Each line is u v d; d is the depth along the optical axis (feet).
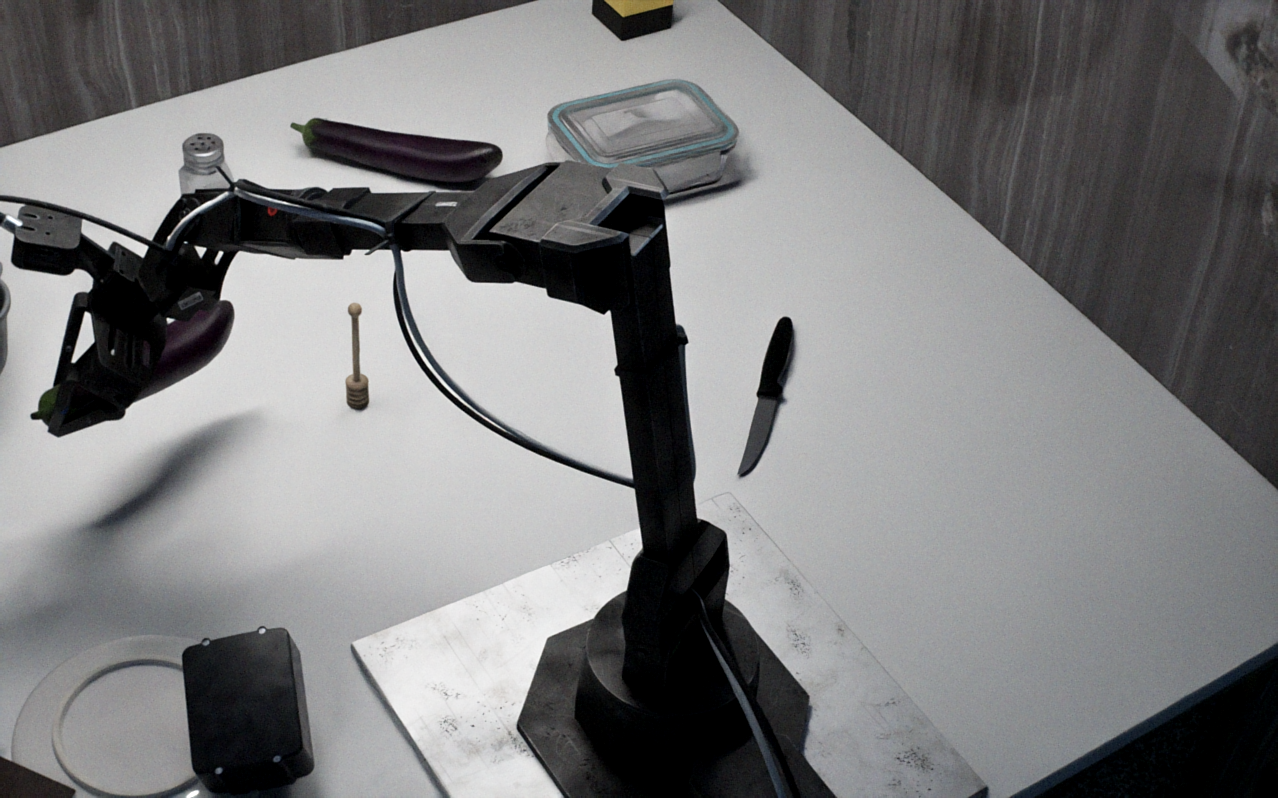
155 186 5.892
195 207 4.097
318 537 4.800
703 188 6.073
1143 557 4.944
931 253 5.897
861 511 5.009
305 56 6.490
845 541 4.921
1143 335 5.502
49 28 5.833
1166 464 5.229
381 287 5.581
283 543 4.775
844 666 4.557
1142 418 5.372
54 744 4.140
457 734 4.320
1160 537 5.006
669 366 3.724
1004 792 4.329
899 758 4.351
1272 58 4.681
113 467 4.934
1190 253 5.206
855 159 6.262
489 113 6.319
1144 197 5.302
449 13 6.726
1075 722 4.501
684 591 4.002
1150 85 5.126
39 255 4.070
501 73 6.514
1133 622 4.764
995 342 5.586
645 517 3.897
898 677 4.580
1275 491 5.174
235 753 3.982
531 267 3.511
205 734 4.014
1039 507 5.065
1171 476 5.193
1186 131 5.059
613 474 4.156
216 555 4.726
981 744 4.435
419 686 4.419
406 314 3.964
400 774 4.257
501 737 4.323
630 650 4.029
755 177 6.140
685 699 4.110
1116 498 5.111
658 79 6.551
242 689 4.072
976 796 4.292
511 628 4.578
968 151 5.969
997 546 4.943
